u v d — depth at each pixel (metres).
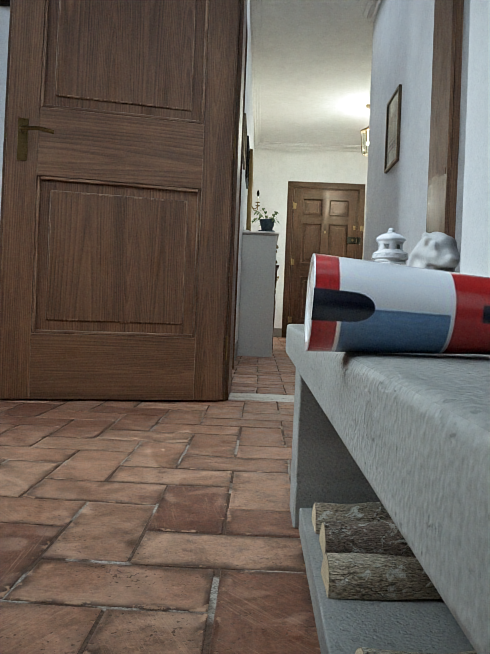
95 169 2.332
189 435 1.816
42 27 2.267
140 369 2.398
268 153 8.595
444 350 0.375
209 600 0.795
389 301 0.359
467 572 0.151
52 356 2.316
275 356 5.068
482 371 0.291
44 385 2.313
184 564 0.901
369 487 1.063
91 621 0.725
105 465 1.437
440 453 0.179
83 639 0.685
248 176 5.519
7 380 2.279
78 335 2.337
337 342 0.370
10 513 1.080
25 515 1.074
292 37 5.192
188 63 2.412
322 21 4.875
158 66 2.384
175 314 2.432
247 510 1.159
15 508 1.107
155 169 2.387
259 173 8.604
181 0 2.397
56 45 2.296
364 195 8.564
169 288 2.423
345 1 4.536
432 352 0.380
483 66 1.075
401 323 0.361
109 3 2.331
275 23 4.947
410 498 0.210
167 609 0.764
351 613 0.691
